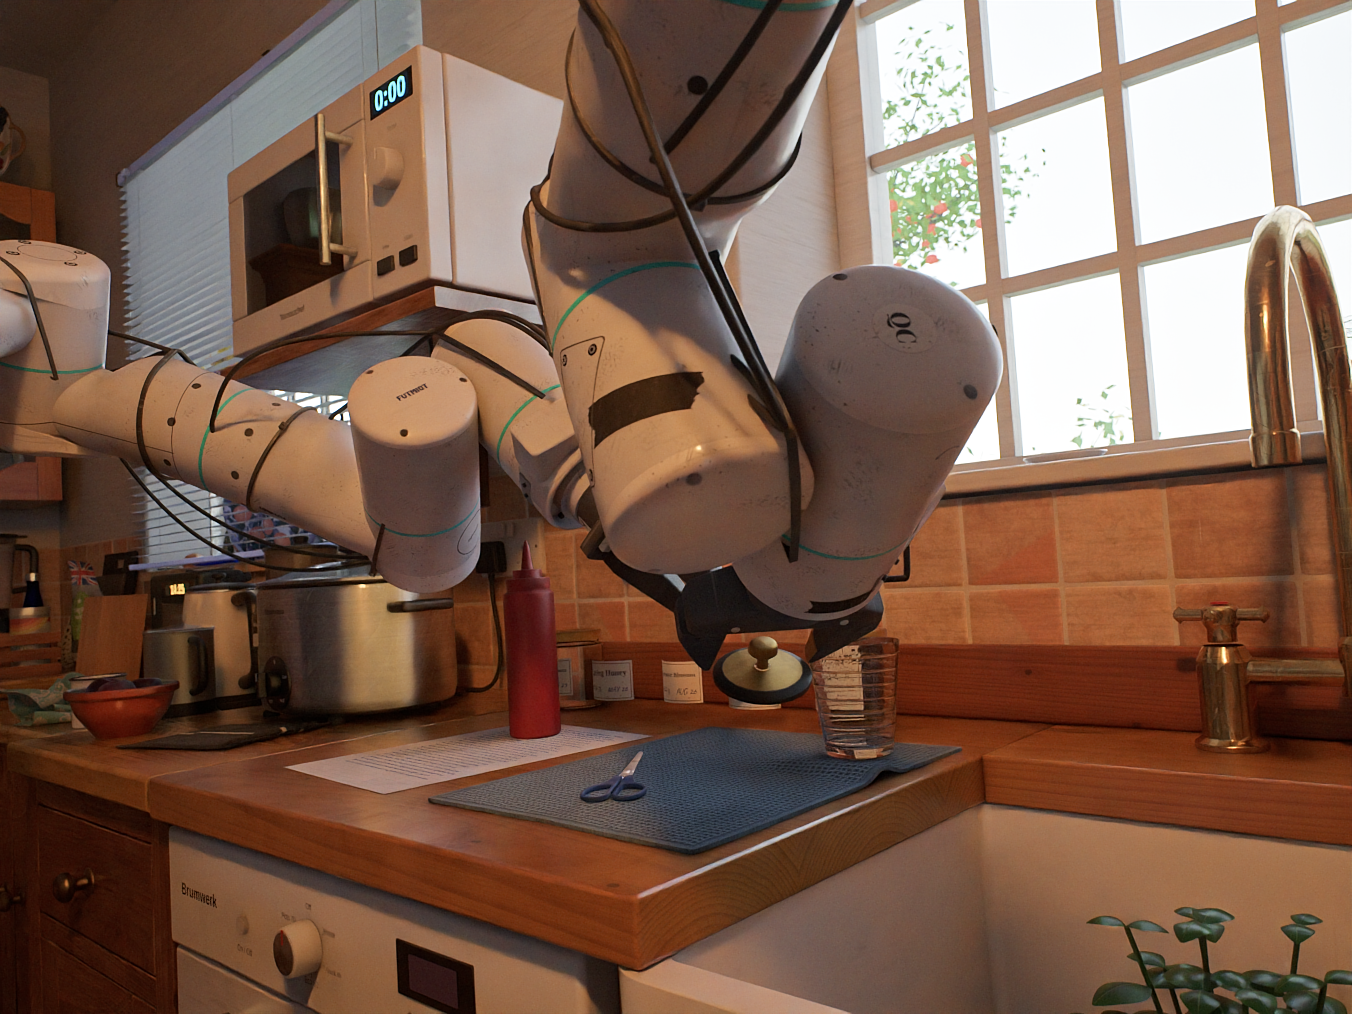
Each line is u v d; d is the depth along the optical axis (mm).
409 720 1259
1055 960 803
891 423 430
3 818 1790
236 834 845
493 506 1570
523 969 615
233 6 2197
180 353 936
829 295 458
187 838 944
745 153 342
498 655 1520
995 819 839
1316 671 763
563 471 769
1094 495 956
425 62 1067
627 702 1303
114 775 1030
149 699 1264
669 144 393
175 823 928
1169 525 912
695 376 439
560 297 492
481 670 1590
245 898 864
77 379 908
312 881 787
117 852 1077
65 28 2763
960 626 1047
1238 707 792
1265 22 1088
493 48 1582
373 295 1119
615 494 436
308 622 1275
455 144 1086
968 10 1317
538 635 1060
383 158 1066
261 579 2087
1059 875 802
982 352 449
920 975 749
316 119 1118
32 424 900
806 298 460
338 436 886
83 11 2688
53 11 2680
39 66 2950
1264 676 787
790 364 457
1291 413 576
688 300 466
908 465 454
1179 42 1147
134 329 2477
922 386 432
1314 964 685
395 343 1175
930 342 446
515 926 598
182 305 2297
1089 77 1214
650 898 541
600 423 451
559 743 1018
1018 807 826
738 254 1259
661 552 461
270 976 833
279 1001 832
